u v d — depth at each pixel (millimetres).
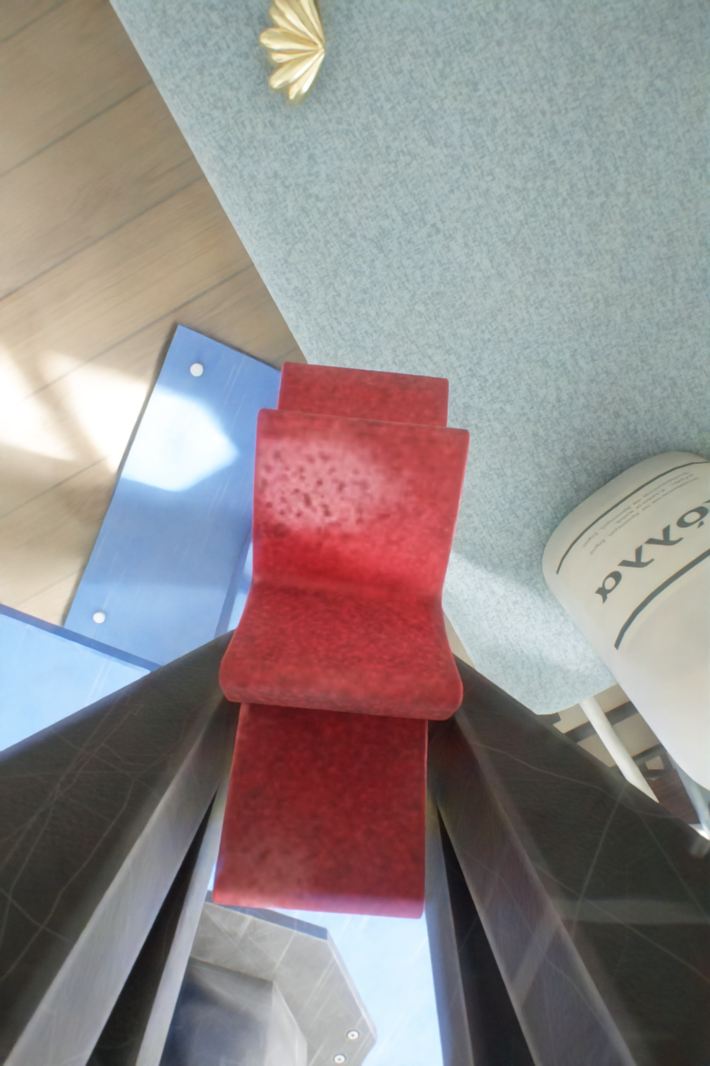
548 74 273
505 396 308
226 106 271
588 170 284
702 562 233
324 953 416
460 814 57
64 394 1139
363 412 61
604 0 266
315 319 295
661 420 315
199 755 53
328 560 53
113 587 1224
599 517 299
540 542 329
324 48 267
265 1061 379
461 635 347
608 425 314
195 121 273
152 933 55
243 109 271
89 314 1105
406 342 300
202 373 1128
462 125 277
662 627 225
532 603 338
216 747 60
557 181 284
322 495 50
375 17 264
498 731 58
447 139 278
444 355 302
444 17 266
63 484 1181
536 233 290
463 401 308
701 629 211
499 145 279
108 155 1042
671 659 214
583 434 315
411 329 298
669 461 304
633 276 296
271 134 274
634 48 272
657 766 1404
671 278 297
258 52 266
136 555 1210
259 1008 402
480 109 275
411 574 54
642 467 310
